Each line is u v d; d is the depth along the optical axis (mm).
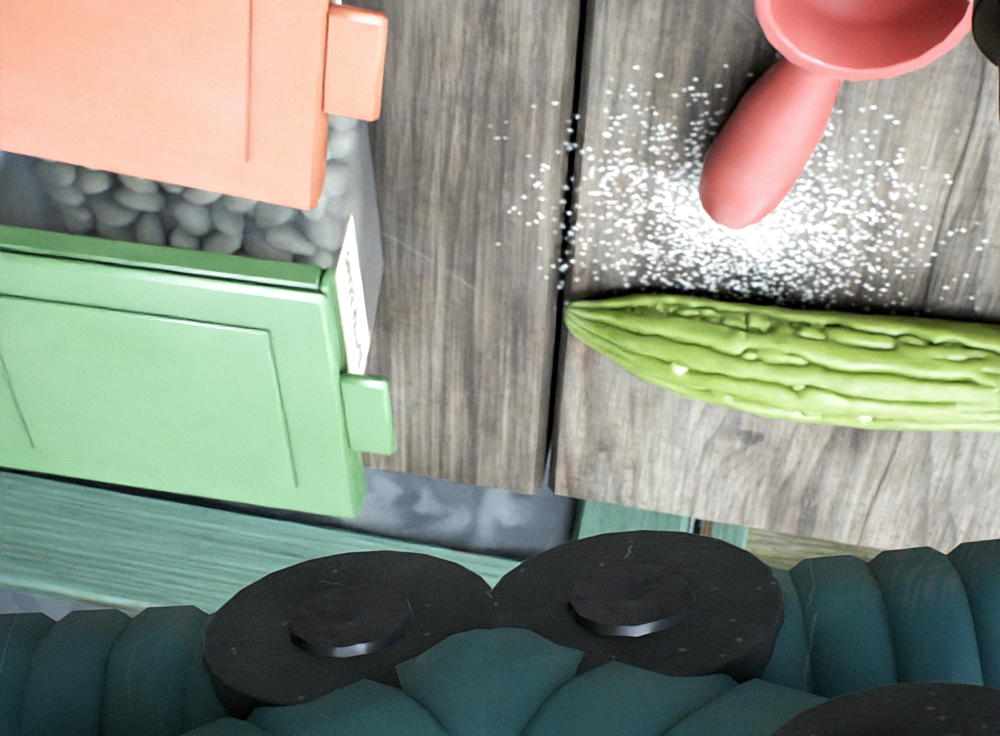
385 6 694
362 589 130
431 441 895
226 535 961
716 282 778
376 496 981
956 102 683
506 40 697
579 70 732
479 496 982
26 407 742
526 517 977
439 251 792
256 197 629
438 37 701
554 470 898
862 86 685
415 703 119
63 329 699
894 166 712
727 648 122
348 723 118
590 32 689
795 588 129
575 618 126
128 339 697
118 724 125
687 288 784
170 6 567
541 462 898
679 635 123
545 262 787
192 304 678
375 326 837
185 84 591
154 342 696
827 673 123
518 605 128
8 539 957
